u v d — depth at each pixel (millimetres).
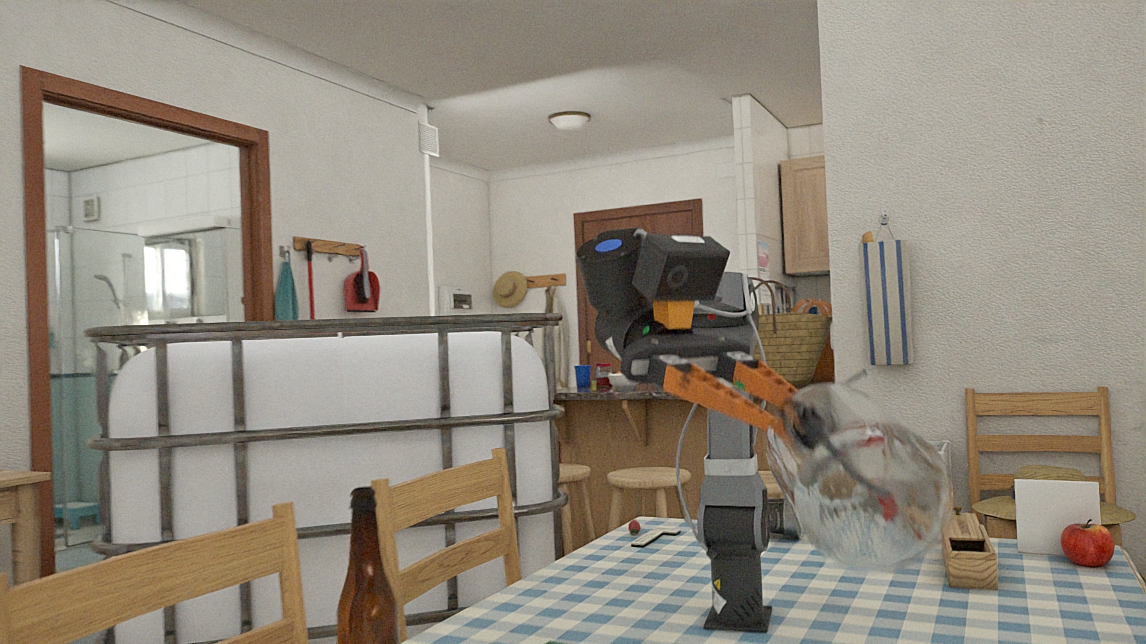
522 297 6484
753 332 1056
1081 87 2549
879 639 992
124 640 1712
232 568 1027
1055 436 2552
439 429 1874
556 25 3650
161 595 947
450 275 6175
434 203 6039
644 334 694
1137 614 1040
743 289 1010
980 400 2640
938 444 2696
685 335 693
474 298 6444
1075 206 2556
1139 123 2483
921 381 2751
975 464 2622
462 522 1852
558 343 6255
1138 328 2484
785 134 5578
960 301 2699
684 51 4048
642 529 1618
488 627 1090
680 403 3326
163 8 3223
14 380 2698
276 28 3555
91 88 2965
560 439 3506
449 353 1913
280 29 3567
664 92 4708
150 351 1788
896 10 2787
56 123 4826
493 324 1888
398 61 4023
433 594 1858
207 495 1731
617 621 1093
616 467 3450
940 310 2726
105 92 3012
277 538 1084
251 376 1774
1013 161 2632
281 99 3776
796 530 1469
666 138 5790
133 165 5736
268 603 1758
